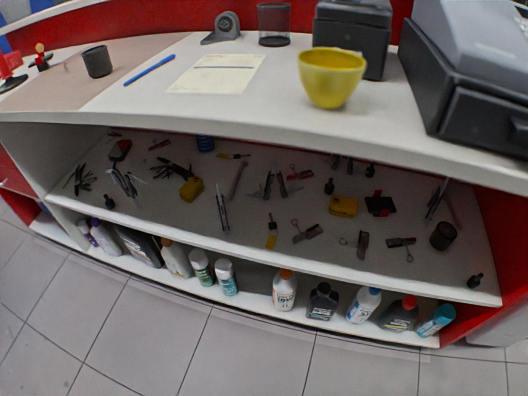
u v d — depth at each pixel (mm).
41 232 1295
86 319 1082
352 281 673
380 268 681
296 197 863
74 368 928
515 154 293
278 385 907
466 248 696
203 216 828
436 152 317
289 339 1025
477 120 286
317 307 870
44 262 1288
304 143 371
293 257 721
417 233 746
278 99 414
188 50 629
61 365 931
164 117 407
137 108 426
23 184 878
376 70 440
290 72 490
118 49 728
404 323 831
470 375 832
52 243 1375
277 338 1030
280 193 877
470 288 610
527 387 737
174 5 723
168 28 787
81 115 456
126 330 1057
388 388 859
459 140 327
